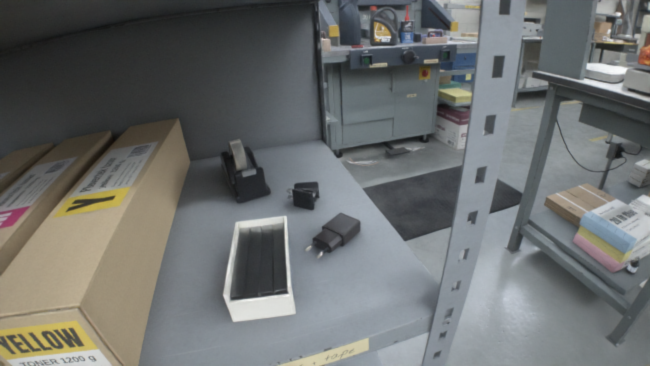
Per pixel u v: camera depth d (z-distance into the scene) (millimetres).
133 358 232
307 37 599
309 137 696
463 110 2582
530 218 1379
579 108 3615
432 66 2455
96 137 521
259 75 605
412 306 287
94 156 476
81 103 524
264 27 568
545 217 1374
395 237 382
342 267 341
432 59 2111
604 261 1048
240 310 275
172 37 528
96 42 489
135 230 303
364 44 2247
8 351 175
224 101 607
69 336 184
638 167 1511
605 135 2758
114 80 527
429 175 2222
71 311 176
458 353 1024
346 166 2448
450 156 2502
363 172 2339
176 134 550
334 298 303
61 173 383
